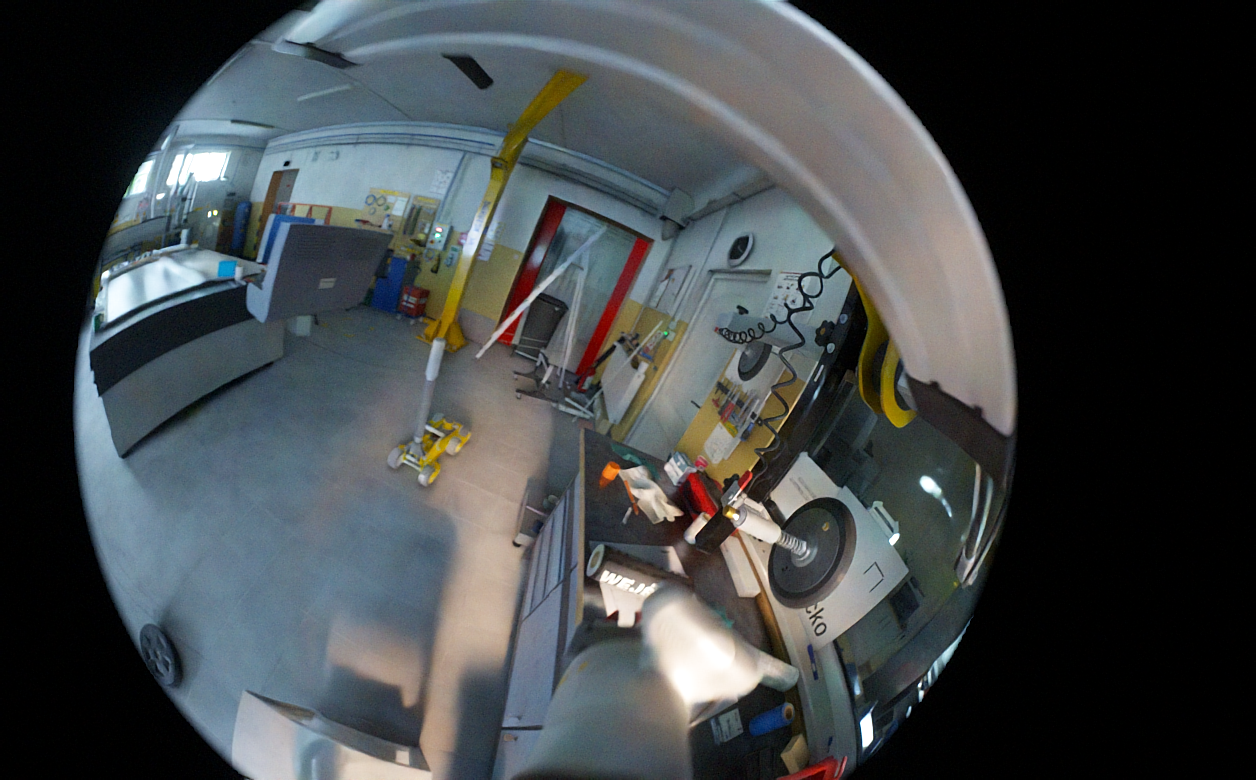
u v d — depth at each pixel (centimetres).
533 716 48.3
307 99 132.6
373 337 314.2
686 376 216.5
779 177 6.3
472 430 241.5
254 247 379.4
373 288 416.3
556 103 114.8
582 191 331.5
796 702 28.7
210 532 66.5
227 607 49.1
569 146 290.7
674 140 183.0
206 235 186.2
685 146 184.1
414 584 114.1
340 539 113.3
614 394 320.7
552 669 56.2
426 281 406.6
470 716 69.7
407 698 66.8
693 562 77.9
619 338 416.3
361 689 60.8
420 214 359.0
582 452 113.7
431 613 105.5
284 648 55.3
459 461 202.9
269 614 62.4
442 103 218.8
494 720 71.1
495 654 99.5
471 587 125.9
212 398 120.7
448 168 326.3
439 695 73.5
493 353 423.5
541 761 5.2
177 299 61.8
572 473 245.5
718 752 22.8
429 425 202.5
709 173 210.1
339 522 120.6
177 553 42.6
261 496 102.6
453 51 6.8
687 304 237.8
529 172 325.0
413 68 130.4
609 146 253.0
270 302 82.0
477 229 314.9
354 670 66.3
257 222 351.7
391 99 199.2
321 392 193.9
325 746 15.7
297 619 69.6
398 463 171.0
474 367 353.7
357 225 356.8
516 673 75.2
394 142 299.3
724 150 156.4
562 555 93.5
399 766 20.1
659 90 5.9
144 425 49.1
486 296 410.1
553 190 334.7
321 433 161.8
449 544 142.7
